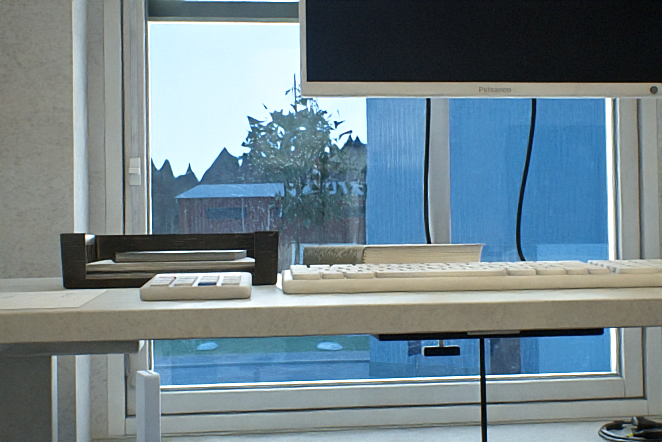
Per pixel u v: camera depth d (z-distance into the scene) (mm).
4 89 1762
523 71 1413
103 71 1999
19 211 1761
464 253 1195
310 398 2046
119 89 2002
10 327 796
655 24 1438
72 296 1007
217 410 2023
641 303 858
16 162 1762
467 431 2005
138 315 808
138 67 2019
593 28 1427
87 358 1931
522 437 1937
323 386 2066
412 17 1396
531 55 1415
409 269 1045
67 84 1775
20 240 1760
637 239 2134
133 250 1515
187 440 1957
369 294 972
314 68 1379
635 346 2129
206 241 1529
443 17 1401
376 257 1160
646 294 904
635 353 2128
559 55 1420
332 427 2039
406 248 1172
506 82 1410
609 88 1428
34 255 1762
